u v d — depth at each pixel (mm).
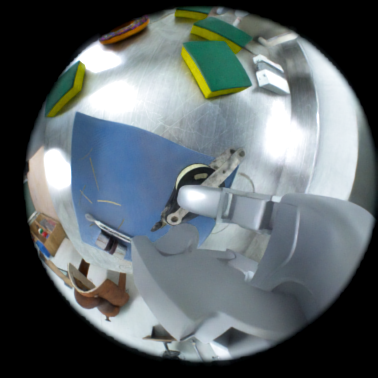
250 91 135
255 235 288
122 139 116
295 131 172
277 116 166
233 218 73
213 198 78
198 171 131
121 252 146
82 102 63
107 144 110
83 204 120
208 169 134
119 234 154
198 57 73
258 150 182
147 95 104
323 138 117
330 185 111
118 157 123
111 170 125
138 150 129
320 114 105
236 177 188
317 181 143
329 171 113
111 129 104
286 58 93
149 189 153
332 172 106
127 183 139
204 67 82
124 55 52
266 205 59
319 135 120
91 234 142
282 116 169
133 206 154
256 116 156
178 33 52
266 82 112
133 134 118
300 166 171
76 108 61
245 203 69
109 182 129
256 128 165
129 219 159
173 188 158
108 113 94
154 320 419
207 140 152
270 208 65
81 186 111
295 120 165
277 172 218
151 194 156
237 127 156
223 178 142
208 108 134
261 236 263
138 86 93
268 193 232
